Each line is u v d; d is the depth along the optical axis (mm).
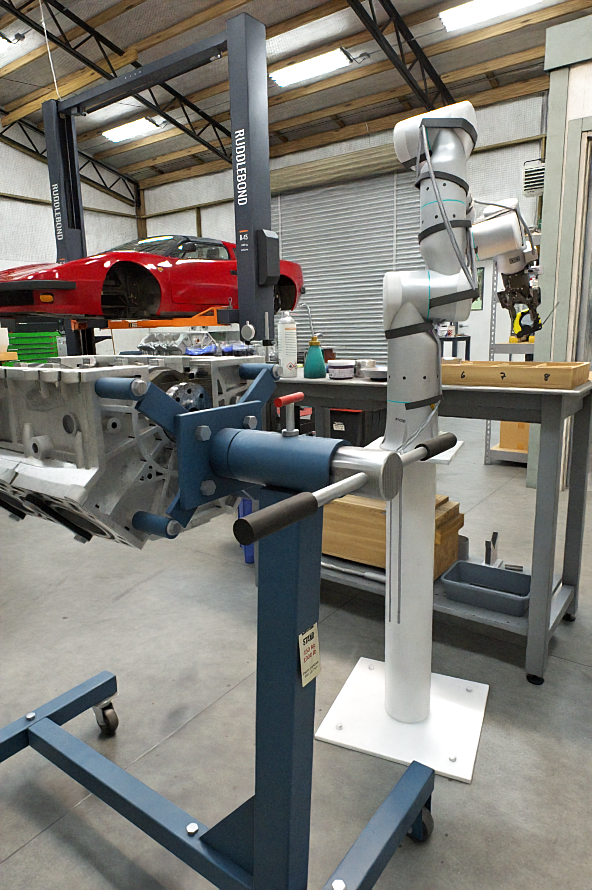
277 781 857
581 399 1878
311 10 7187
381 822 1075
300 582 771
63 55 8700
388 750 1443
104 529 819
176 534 795
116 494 809
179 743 1503
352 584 2060
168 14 7565
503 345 4119
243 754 1459
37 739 1333
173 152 11357
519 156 8241
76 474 777
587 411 1902
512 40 7295
